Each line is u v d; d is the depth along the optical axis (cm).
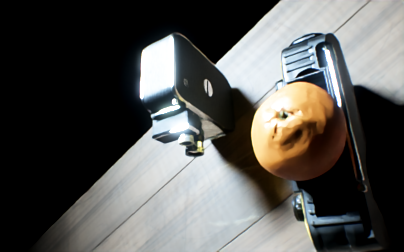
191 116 27.9
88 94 195.9
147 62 29.8
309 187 20.3
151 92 28.1
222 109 34.6
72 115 198.8
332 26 33.7
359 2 32.8
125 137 163.1
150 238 38.6
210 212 35.0
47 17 175.6
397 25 29.9
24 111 211.6
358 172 18.8
